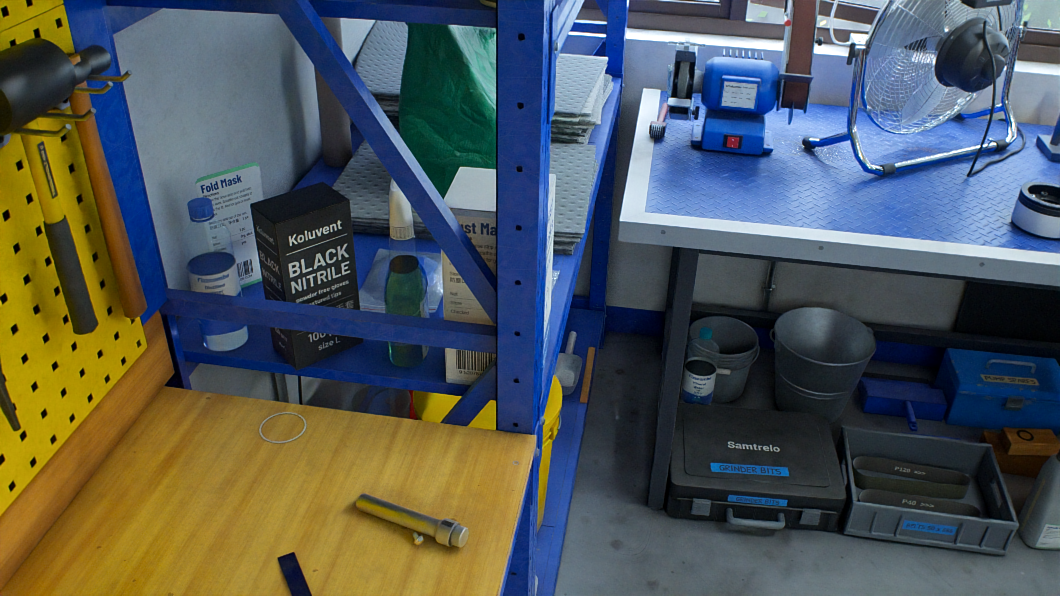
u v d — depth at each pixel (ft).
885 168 6.677
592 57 7.550
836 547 7.304
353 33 6.977
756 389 9.041
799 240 5.885
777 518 7.373
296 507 3.593
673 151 7.029
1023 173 6.864
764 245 5.947
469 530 3.514
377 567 3.348
